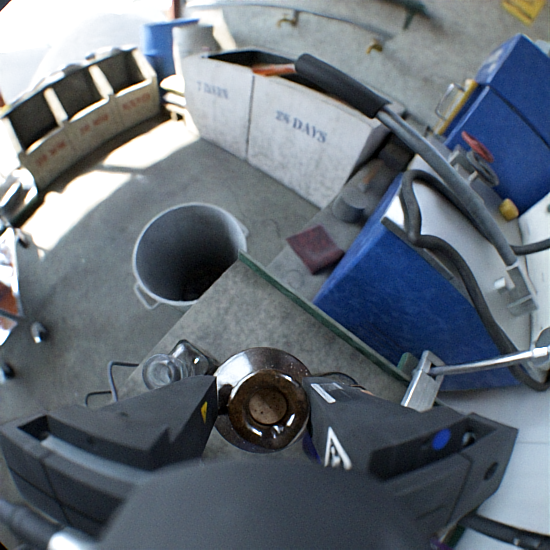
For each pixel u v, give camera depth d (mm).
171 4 922
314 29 926
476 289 185
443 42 591
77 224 973
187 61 915
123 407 58
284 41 1096
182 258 876
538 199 296
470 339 253
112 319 834
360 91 167
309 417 96
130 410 57
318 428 80
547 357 91
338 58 1045
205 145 1410
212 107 1154
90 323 796
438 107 377
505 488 146
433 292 250
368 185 907
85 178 1116
